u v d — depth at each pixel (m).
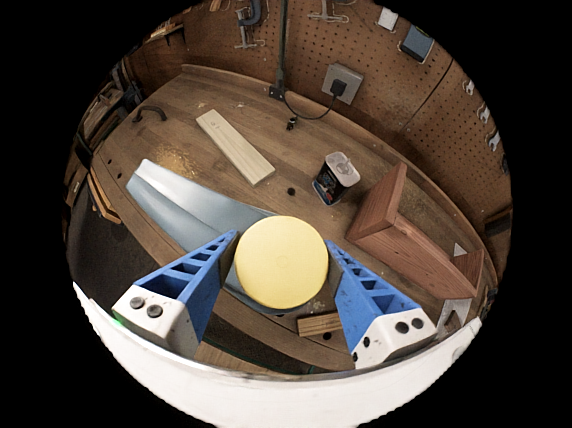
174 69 0.629
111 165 0.375
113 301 0.864
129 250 1.056
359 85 0.354
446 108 0.249
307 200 0.407
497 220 0.272
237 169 0.410
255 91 0.522
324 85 0.383
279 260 0.078
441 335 0.308
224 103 0.490
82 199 1.071
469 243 0.436
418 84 0.257
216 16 0.277
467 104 0.187
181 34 0.382
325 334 0.338
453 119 0.268
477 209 0.364
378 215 0.269
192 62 0.551
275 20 0.277
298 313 0.324
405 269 0.331
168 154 0.408
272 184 0.410
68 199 0.790
